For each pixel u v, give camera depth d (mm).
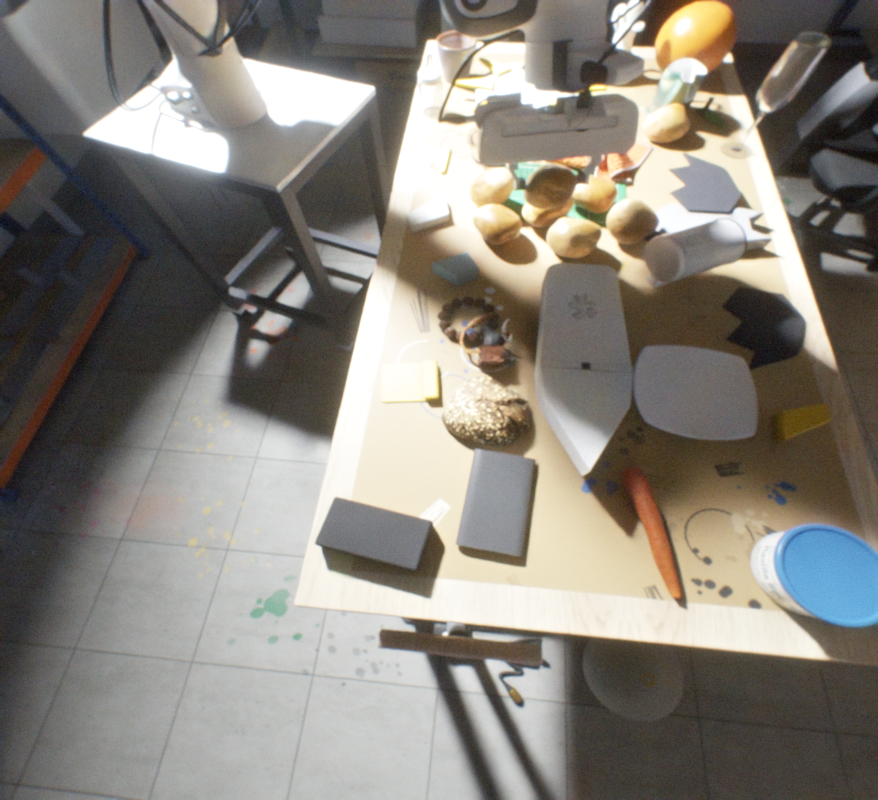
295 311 1435
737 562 557
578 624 528
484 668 1148
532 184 657
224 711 1114
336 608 540
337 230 1876
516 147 609
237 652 1173
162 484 1383
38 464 1419
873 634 519
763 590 540
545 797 1030
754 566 548
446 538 575
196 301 1712
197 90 873
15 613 1223
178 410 1500
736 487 600
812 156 1412
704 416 640
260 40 2561
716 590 543
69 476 1399
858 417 1454
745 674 1134
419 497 600
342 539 551
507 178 790
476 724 1095
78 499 1365
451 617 533
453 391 673
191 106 930
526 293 757
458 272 743
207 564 1274
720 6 924
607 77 504
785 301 735
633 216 745
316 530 582
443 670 1148
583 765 1056
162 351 1609
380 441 638
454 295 757
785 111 2209
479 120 594
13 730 1102
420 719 1101
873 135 1362
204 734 1093
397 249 808
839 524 576
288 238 1014
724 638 519
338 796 1036
